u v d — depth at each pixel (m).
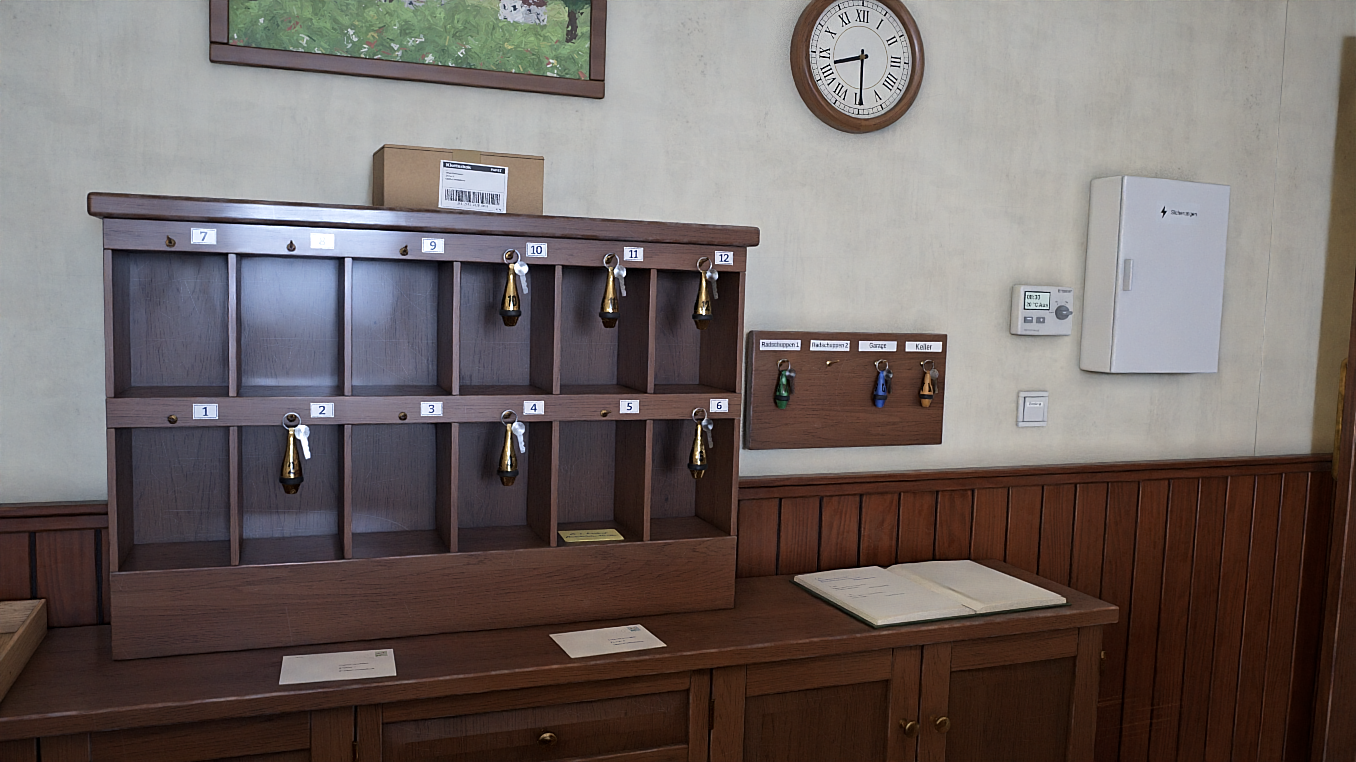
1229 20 2.481
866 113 2.130
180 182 1.715
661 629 1.763
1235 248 2.554
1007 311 2.328
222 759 1.449
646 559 1.820
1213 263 2.390
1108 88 2.370
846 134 2.143
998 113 2.271
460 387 1.808
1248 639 2.674
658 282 1.970
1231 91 2.503
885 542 2.249
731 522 1.874
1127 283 2.287
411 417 1.654
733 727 1.720
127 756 1.395
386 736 1.528
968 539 2.327
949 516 2.303
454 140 1.866
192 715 1.400
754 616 1.849
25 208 1.639
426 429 1.842
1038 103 2.306
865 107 2.128
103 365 1.700
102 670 1.494
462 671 1.541
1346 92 2.643
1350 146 2.665
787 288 2.128
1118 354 2.315
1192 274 2.371
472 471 1.878
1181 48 2.436
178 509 1.710
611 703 1.649
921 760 1.862
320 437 1.780
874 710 1.821
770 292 2.116
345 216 1.574
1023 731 1.943
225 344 1.713
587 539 1.812
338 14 1.766
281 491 1.765
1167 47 2.421
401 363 1.816
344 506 1.633
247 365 1.728
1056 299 2.331
